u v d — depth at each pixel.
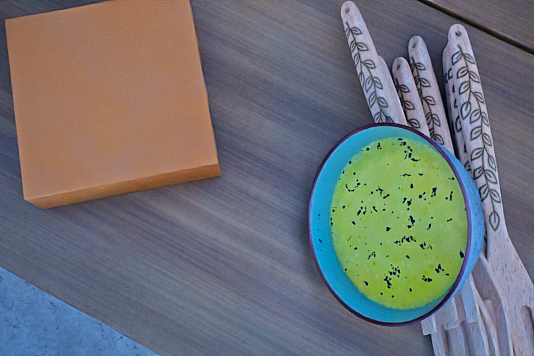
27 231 0.599
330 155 0.557
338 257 0.573
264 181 0.609
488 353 0.525
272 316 0.581
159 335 0.578
